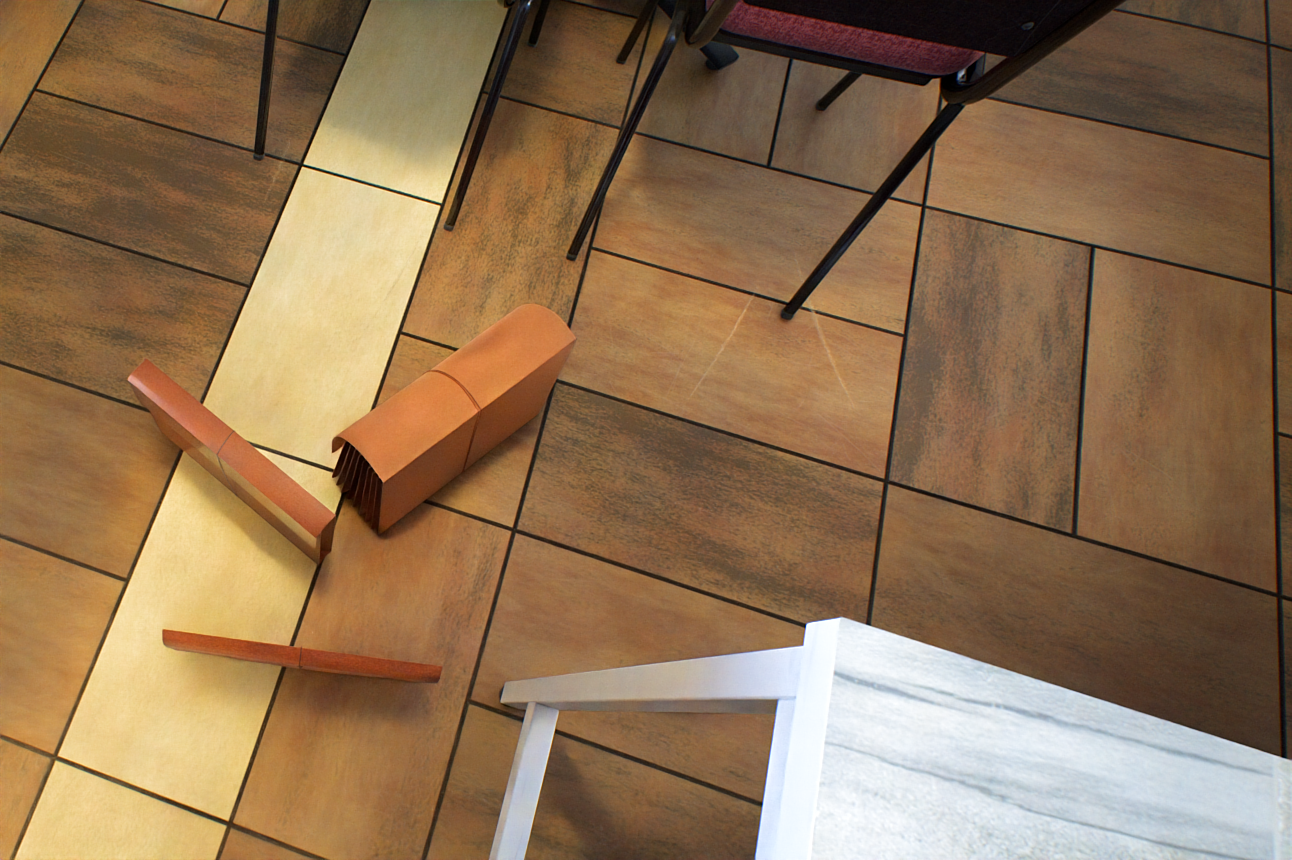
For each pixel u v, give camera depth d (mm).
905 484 1314
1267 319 1400
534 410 1316
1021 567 1271
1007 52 945
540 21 1527
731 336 1401
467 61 1597
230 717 1210
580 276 1443
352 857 1149
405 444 1068
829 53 1076
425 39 1615
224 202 1497
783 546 1284
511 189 1501
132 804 1173
